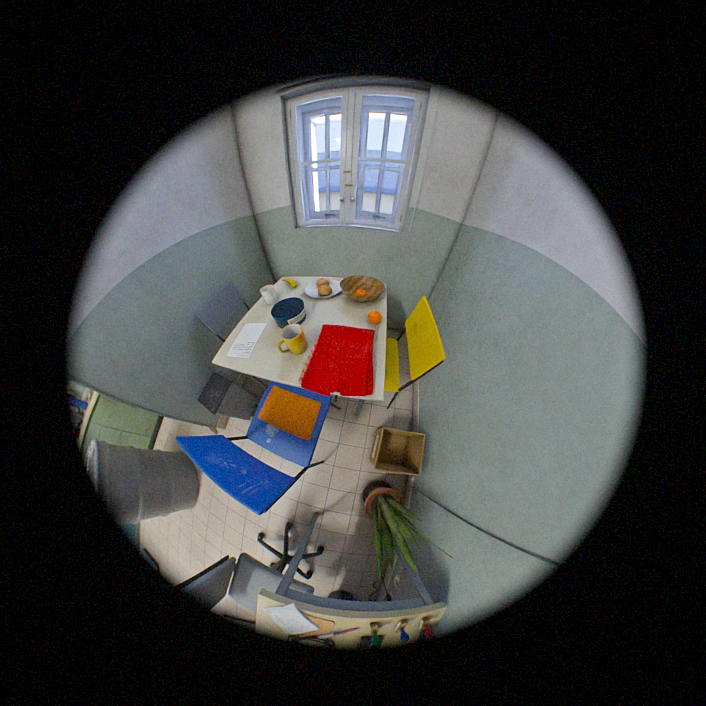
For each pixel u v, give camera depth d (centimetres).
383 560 41.1
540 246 13.8
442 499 40.6
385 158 32.3
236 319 91.7
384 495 60.7
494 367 39.0
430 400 86.5
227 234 52.8
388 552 23.8
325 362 45.5
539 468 12.0
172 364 43.1
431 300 108.9
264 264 102.2
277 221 71.0
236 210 47.4
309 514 62.2
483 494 24.2
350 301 67.5
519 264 24.1
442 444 59.3
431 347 48.2
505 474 20.9
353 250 92.0
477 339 50.7
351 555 44.2
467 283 58.1
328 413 106.6
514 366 29.7
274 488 26.1
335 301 67.0
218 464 22.8
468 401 50.4
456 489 36.6
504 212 21.4
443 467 51.1
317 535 52.9
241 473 25.2
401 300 125.7
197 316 51.5
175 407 44.4
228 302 72.5
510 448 23.4
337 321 58.8
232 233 56.0
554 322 15.5
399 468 74.1
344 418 105.3
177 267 32.0
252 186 41.6
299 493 70.7
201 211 26.9
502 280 33.8
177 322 42.8
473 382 49.8
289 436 57.1
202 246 40.8
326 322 58.2
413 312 69.2
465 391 54.0
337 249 92.7
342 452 90.9
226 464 24.9
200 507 41.0
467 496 29.7
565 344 12.6
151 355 29.3
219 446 30.8
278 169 35.0
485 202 28.5
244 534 40.9
